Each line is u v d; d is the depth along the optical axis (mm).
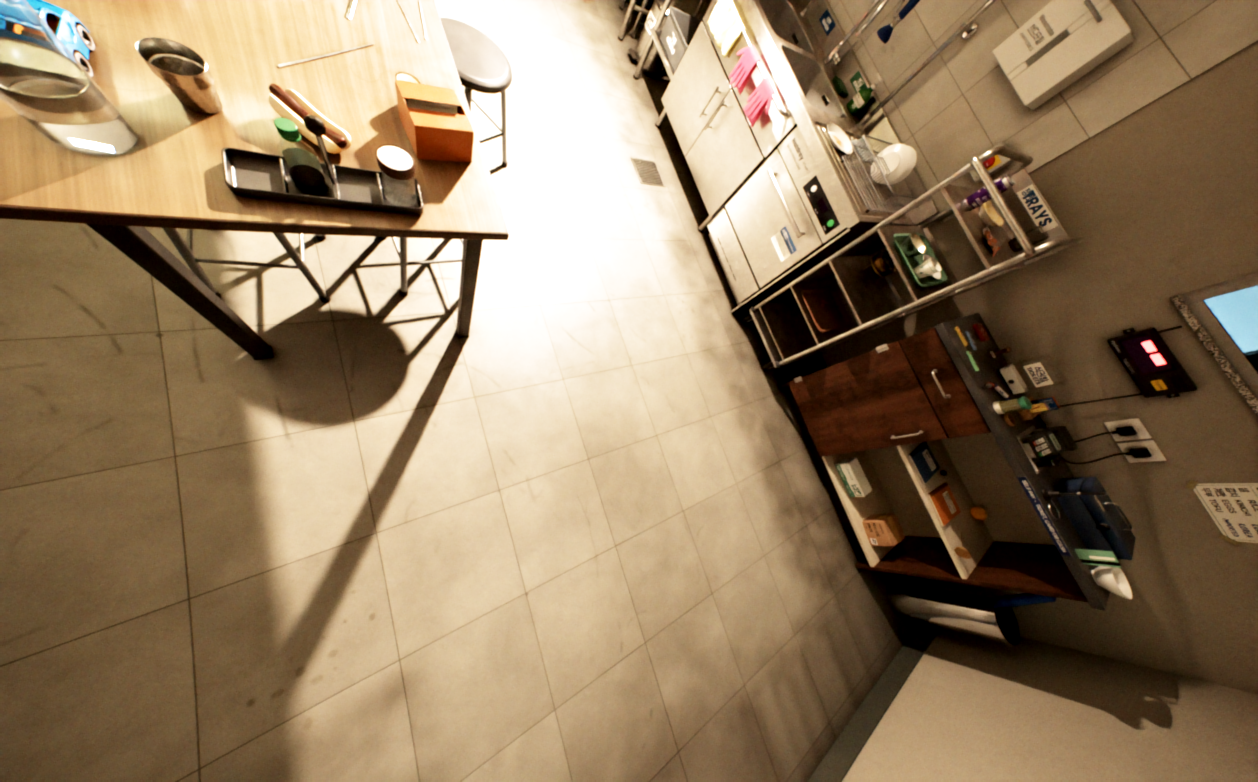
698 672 1554
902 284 2112
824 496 2278
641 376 1916
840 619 2014
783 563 1955
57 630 903
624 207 2275
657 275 2218
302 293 1331
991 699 1726
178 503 1040
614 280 2043
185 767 919
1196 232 1376
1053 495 1477
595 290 1957
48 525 942
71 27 635
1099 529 1453
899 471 2297
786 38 2240
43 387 1007
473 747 1154
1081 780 1369
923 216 1961
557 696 1294
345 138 777
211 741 945
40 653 886
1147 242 1454
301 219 725
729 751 1511
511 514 1410
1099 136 1499
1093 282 1569
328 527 1159
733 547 1839
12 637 878
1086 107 1508
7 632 878
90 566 948
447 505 1322
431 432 1374
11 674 865
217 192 678
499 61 1514
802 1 2268
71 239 1121
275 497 1127
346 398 1288
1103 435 1625
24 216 576
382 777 1050
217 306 939
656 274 2217
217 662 984
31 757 847
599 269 2018
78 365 1045
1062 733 1520
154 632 957
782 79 1833
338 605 1114
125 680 919
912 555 2098
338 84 853
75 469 985
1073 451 1703
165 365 1116
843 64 2143
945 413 1667
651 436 1824
